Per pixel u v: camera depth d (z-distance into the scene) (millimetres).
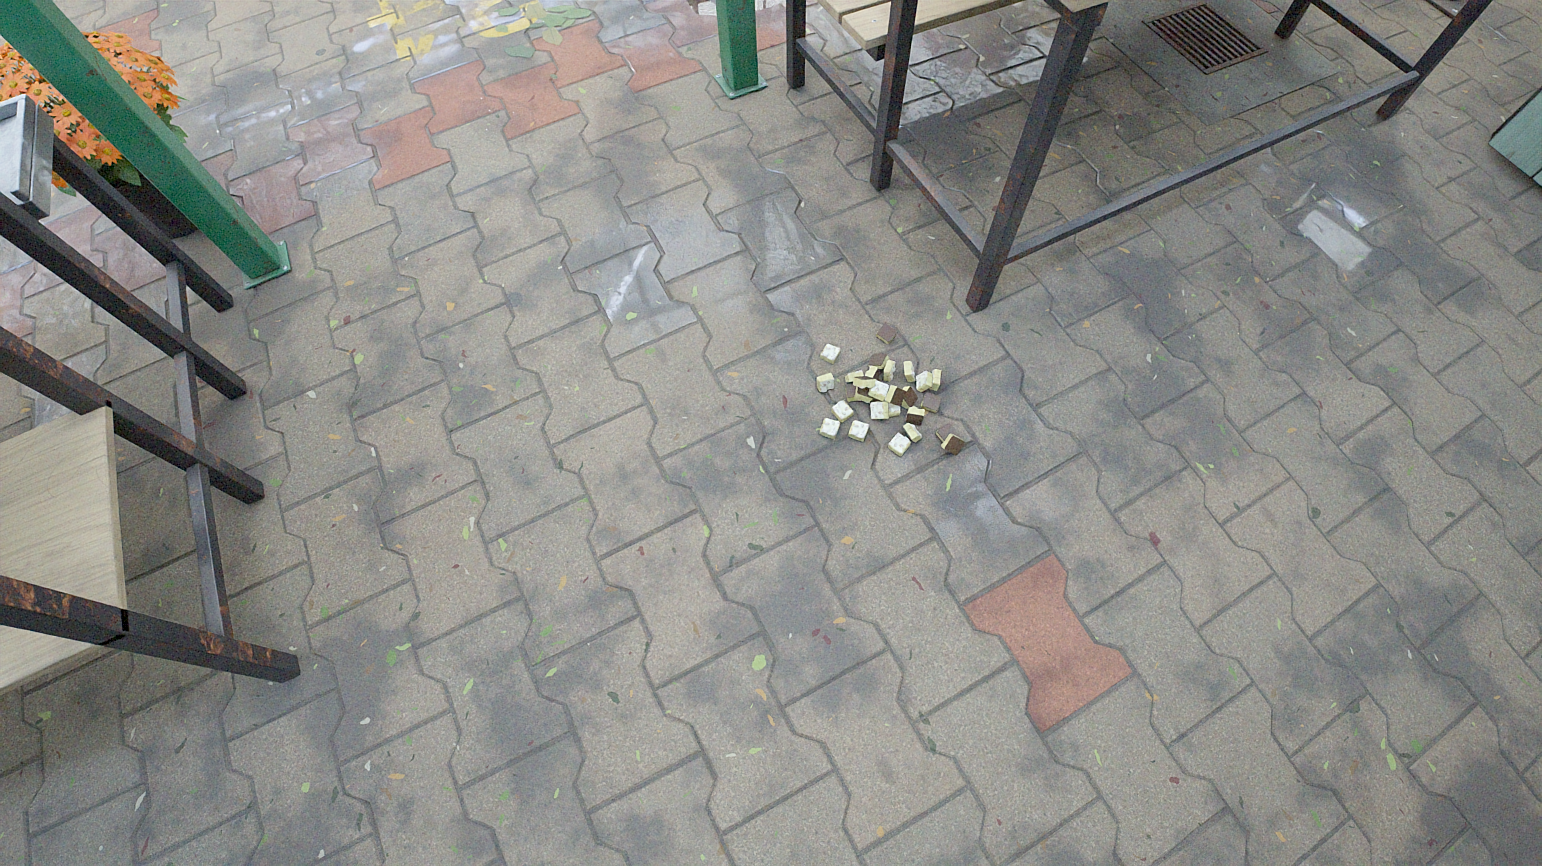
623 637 953
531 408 1111
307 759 871
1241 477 1066
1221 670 934
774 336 1175
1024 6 1613
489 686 920
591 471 1064
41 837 816
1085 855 833
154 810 836
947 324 1189
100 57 878
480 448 1079
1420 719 901
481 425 1097
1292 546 1015
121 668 915
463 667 930
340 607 963
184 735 879
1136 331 1188
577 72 1485
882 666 939
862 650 949
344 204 1313
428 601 970
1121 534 1024
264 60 1525
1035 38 1555
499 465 1066
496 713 904
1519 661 934
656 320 1189
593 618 965
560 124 1410
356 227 1286
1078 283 1233
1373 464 1077
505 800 857
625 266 1240
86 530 695
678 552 1008
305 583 977
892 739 897
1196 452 1085
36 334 1174
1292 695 917
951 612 972
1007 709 914
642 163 1356
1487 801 851
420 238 1271
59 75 835
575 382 1134
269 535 1009
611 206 1306
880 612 972
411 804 851
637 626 960
